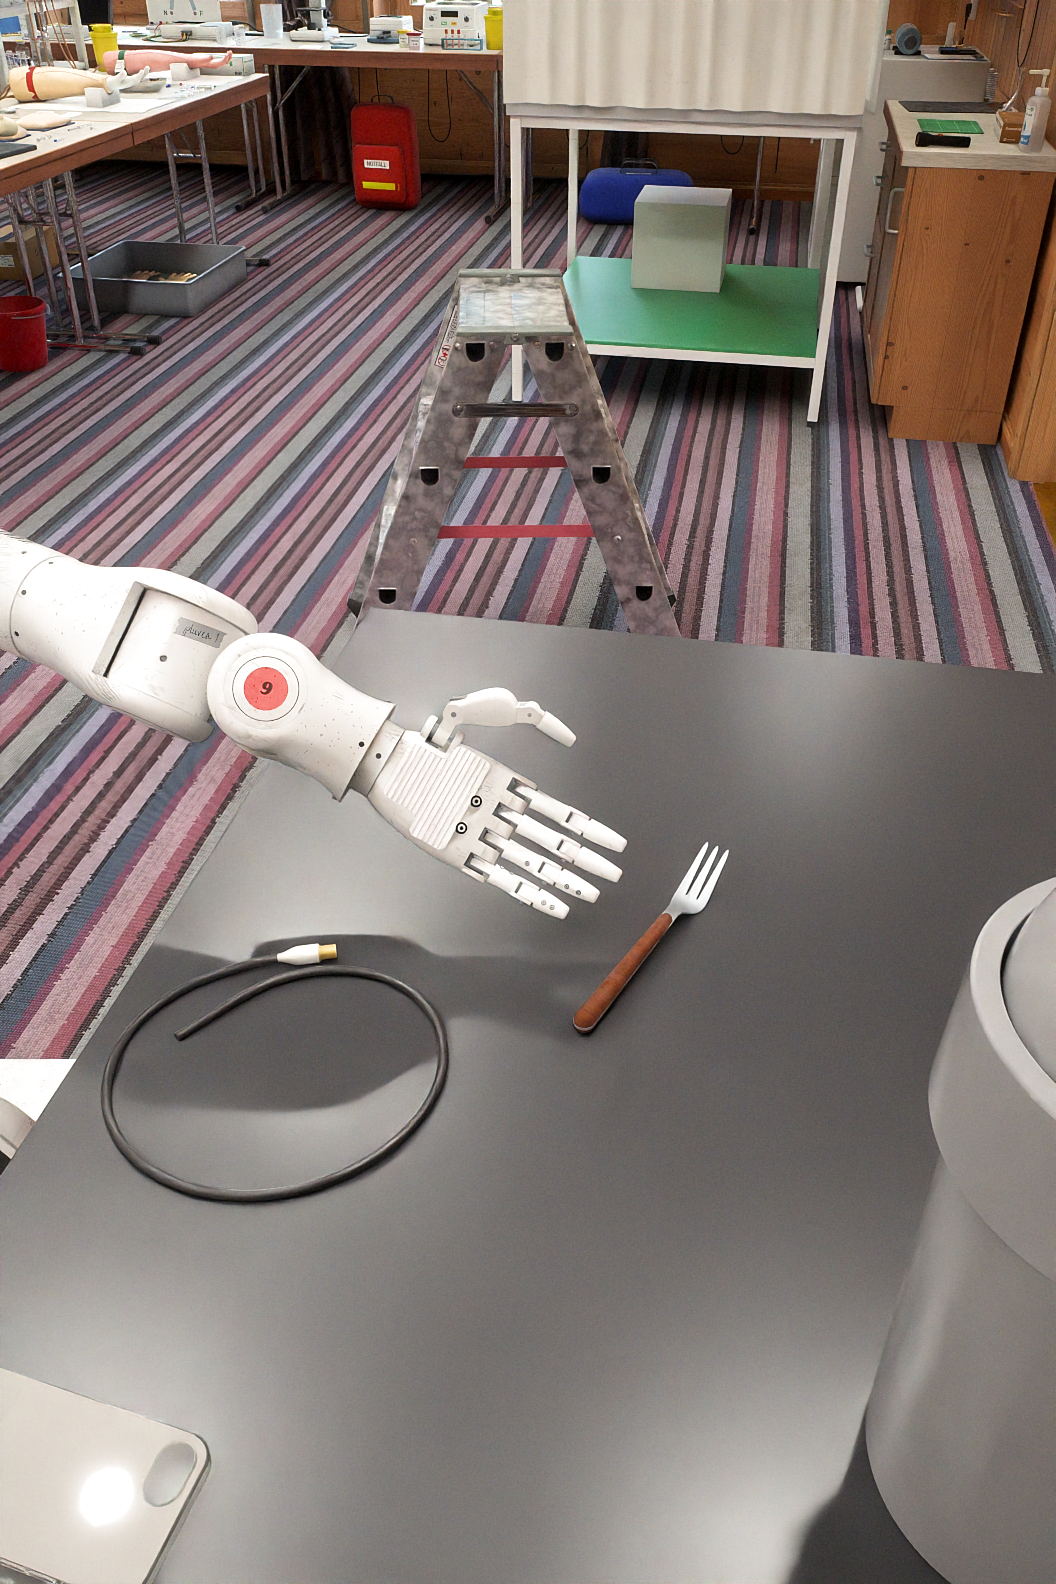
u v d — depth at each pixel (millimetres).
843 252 5215
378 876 953
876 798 1038
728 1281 680
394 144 6305
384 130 6281
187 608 833
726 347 3891
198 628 835
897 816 1018
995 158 3422
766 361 3879
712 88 3462
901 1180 733
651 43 3418
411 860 969
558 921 913
